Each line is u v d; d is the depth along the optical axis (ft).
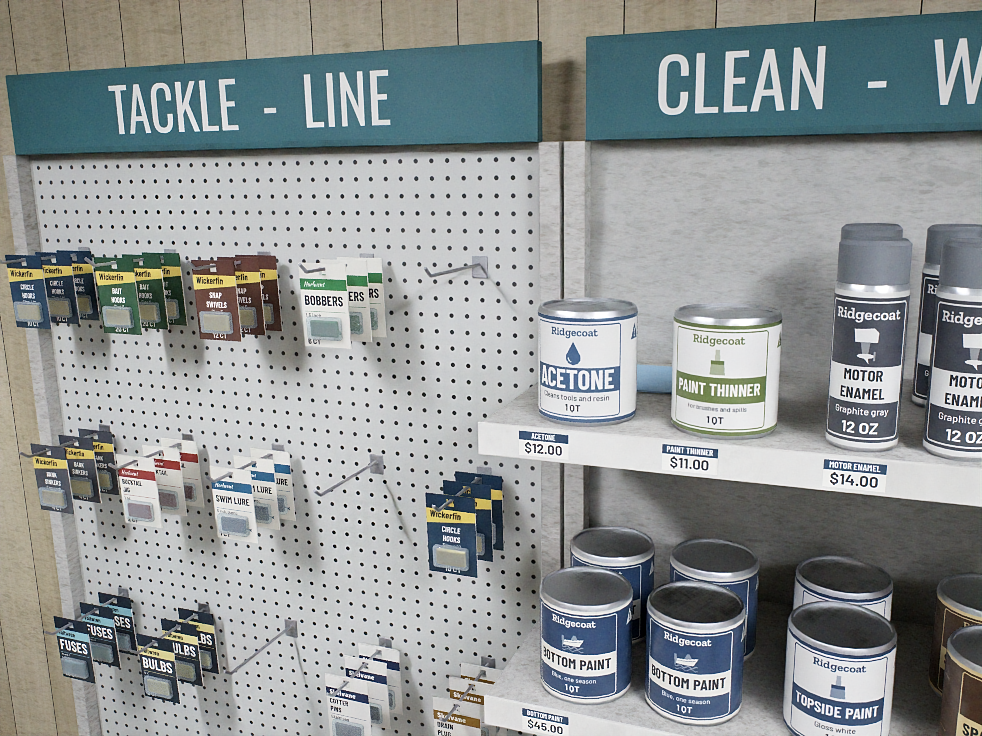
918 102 3.510
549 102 4.235
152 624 5.717
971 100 3.445
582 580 3.608
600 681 3.444
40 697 6.416
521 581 4.697
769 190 3.867
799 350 3.960
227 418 5.162
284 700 5.453
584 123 4.197
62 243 5.330
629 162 4.053
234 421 5.149
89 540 5.761
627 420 3.293
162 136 4.801
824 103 3.629
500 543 4.613
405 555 4.922
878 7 3.674
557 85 4.205
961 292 2.710
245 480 4.665
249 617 5.415
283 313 4.878
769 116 3.712
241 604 5.416
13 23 5.259
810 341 3.935
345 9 4.503
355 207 4.590
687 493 4.278
